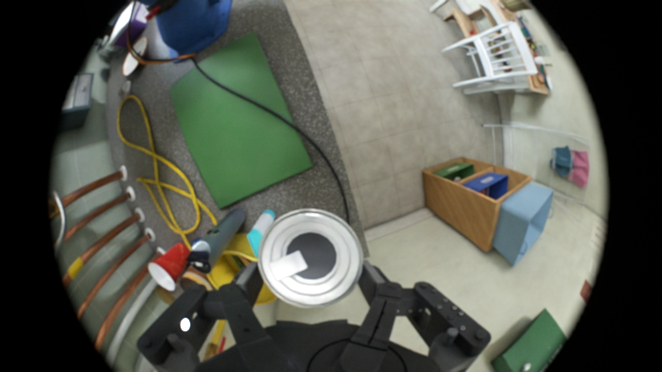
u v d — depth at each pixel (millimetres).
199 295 60
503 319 329
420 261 912
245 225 309
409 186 1307
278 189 291
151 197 266
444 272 760
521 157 1031
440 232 1060
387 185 1287
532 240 500
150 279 266
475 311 464
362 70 981
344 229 135
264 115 237
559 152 441
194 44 165
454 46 751
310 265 112
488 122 1155
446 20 752
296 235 125
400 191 1314
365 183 1265
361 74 991
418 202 1367
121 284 156
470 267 694
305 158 266
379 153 1197
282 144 255
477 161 1072
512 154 1154
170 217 288
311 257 115
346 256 122
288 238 122
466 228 867
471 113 1121
